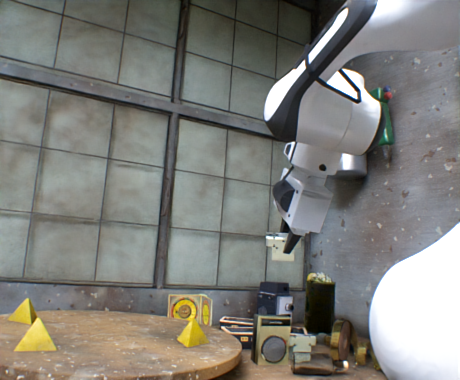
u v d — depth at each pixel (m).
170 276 1.124
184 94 1.210
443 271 0.238
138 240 1.094
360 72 1.258
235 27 1.327
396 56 1.138
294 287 1.296
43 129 0.994
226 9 1.319
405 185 1.055
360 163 1.119
